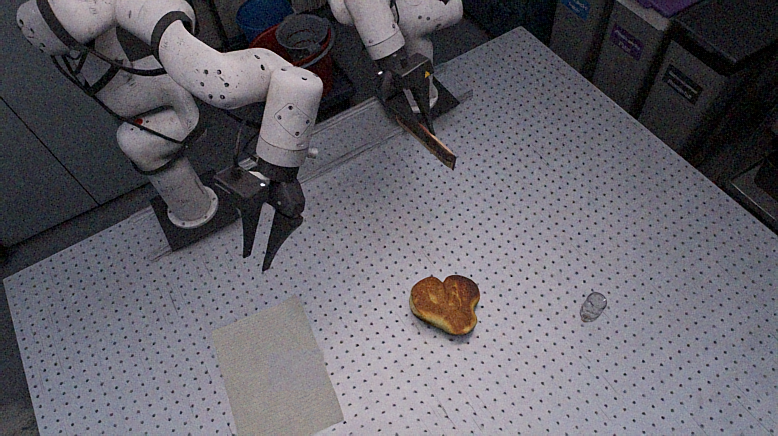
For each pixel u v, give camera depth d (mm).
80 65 852
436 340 1161
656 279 1204
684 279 1200
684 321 1149
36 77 1759
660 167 1365
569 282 1213
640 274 1213
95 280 1292
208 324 1213
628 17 1958
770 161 1879
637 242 1256
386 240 1301
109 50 965
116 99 1015
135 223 1366
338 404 1101
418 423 1072
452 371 1123
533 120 1474
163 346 1192
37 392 1154
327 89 2380
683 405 1059
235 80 714
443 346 1153
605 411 1062
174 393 1135
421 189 1375
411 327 1180
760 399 1056
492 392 1095
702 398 1064
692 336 1131
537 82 1550
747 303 1161
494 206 1334
